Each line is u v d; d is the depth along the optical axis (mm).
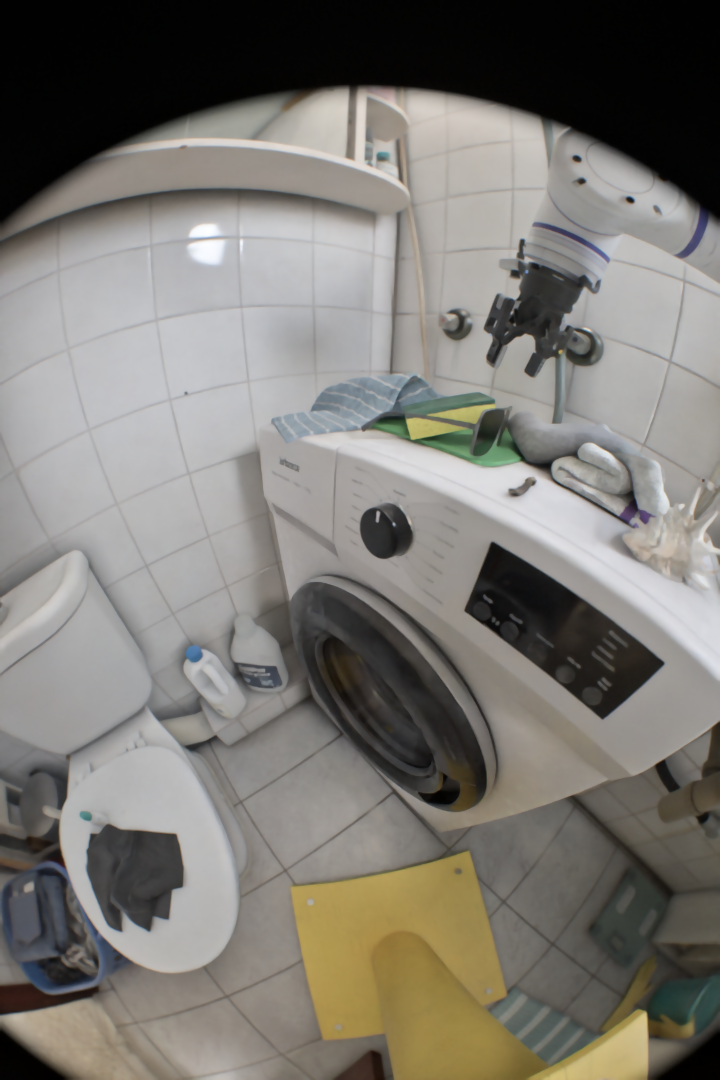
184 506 521
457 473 236
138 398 332
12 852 369
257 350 400
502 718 293
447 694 302
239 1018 316
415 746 625
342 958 483
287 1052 249
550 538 173
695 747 375
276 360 435
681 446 242
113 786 405
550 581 179
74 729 420
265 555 738
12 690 277
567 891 563
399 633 321
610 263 130
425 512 238
